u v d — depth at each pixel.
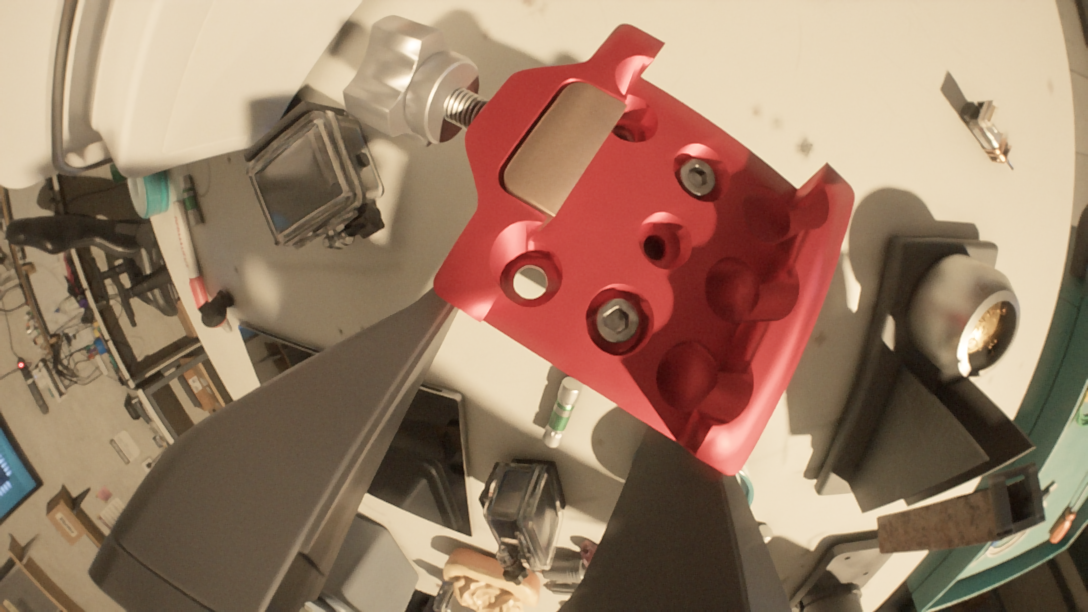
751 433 0.056
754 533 0.060
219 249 0.259
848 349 0.144
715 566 0.057
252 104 0.137
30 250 0.754
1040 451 0.100
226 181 0.218
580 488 0.248
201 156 0.135
